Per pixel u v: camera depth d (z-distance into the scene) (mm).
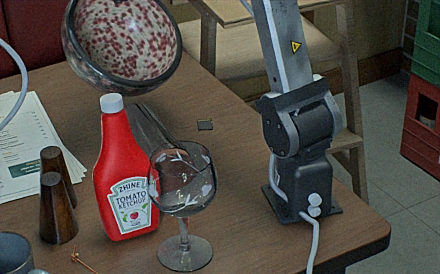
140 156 1121
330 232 1156
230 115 1417
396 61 2915
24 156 1350
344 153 2220
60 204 1146
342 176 2478
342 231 1156
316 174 1141
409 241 2227
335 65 2802
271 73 1130
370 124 2695
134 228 1158
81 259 1142
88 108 1464
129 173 1119
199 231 1175
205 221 1192
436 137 2376
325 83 1146
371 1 2736
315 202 1155
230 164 1302
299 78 1123
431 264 2150
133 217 1149
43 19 2095
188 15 2427
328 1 1773
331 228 1163
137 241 1165
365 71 2867
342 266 1133
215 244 1150
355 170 2169
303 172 1137
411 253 2188
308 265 1097
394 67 2925
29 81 1556
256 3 1105
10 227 1208
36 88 1533
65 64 1602
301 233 1158
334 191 1230
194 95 1478
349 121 2109
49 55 2143
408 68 2921
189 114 1428
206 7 1794
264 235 1159
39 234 1185
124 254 1145
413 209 2334
